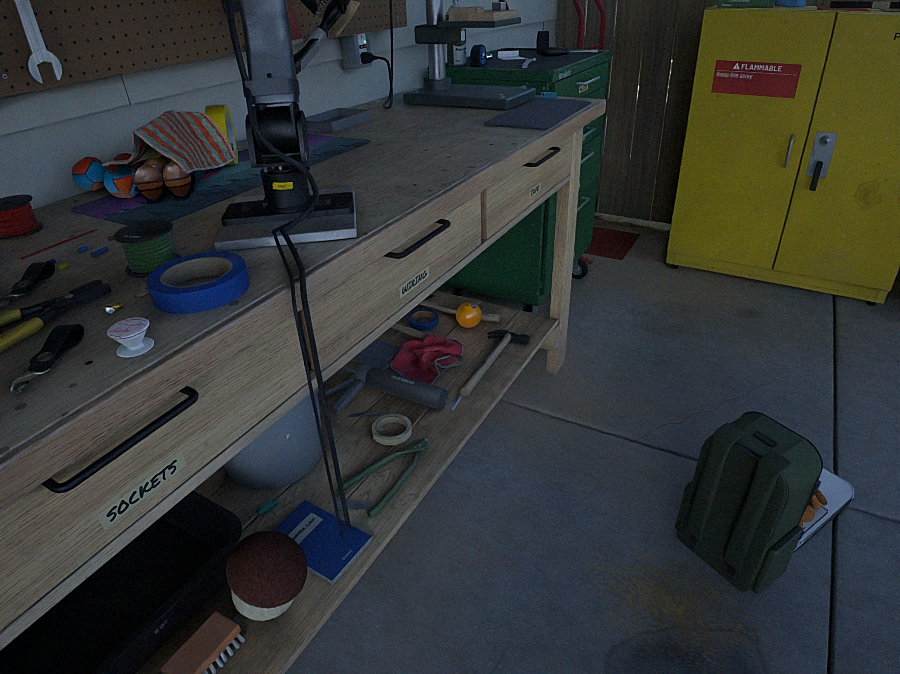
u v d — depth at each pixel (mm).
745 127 2213
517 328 1858
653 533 1431
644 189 3071
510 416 1840
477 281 2246
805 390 1883
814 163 2148
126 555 1154
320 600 1062
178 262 689
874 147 2025
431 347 1713
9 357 568
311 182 787
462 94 1577
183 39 1129
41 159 1010
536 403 1890
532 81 1771
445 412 1515
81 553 570
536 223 1998
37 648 982
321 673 1166
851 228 2188
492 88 1646
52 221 922
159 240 712
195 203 955
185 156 950
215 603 1062
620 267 2725
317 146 1252
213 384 676
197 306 629
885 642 1152
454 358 1709
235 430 725
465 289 2295
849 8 2033
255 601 939
